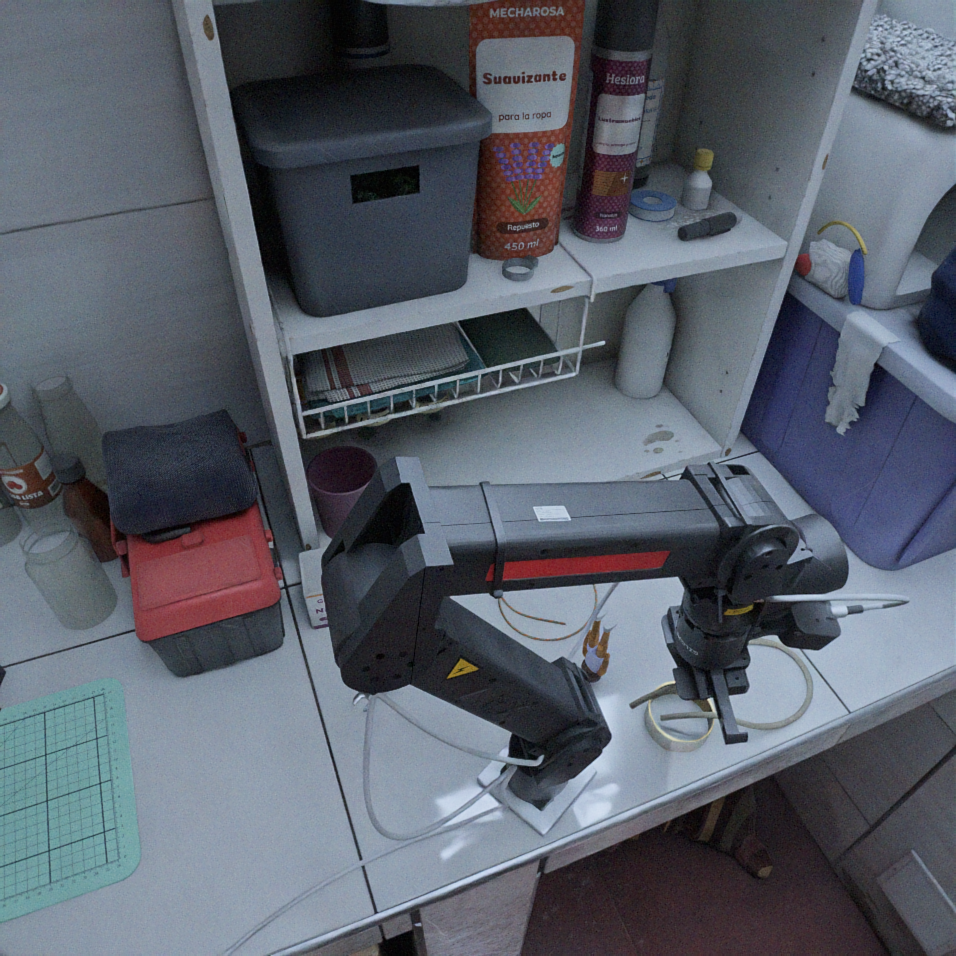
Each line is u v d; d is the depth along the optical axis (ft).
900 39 2.516
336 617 1.440
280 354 2.221
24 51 2.129
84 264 2.618
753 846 5.127
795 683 2.634
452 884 2.144
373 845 2.220
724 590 1.668
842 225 2.578
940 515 2.701
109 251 2.622
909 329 2.612
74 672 2.603
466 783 2.362
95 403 2.999
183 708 2.519
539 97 2.232
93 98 2.284
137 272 2.711
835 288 2.678
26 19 2.079
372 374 2.625
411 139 1.941
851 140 2.547
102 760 2.371
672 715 2.478
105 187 2.475
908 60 2.313
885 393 2.635
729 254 2.624
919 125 2.317
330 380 2.592
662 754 2.441
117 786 2.312
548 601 2.870
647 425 3.521
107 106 2.315
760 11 2.510
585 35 2.707
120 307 2.774
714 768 2.409
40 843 2.178
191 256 2.749
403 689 2.593
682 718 2.465
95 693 2.539
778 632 1.977
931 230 2.909
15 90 2.187
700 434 3.484
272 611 2.495
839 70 2.278
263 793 2.322
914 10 2.961
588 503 1.496
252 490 2.514
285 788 2.335
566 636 2.747
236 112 2.035
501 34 2.101
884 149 2.433
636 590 2.914
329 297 2.222
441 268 2.305
